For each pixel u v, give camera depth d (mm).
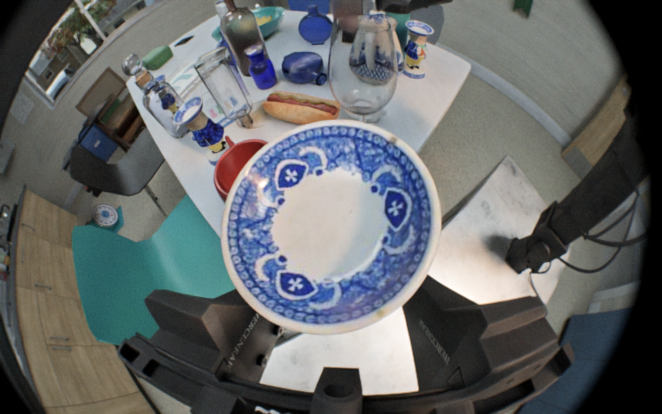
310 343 286
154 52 733
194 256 661
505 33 794
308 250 65
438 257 301
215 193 378
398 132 361
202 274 630
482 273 269
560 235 134
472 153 1076
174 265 653
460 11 969
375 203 63
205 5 1734
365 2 2329
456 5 947
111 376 627
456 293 64
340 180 70
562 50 412
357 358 263
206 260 646
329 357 271
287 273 62
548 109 881
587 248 543
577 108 566
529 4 387
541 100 902
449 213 636
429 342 61
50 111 1010
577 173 748
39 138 1007
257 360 72
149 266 597
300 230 68
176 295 54
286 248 67
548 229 152
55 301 617
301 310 50
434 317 61
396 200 59
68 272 907
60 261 878
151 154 924
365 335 277
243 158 352
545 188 850
